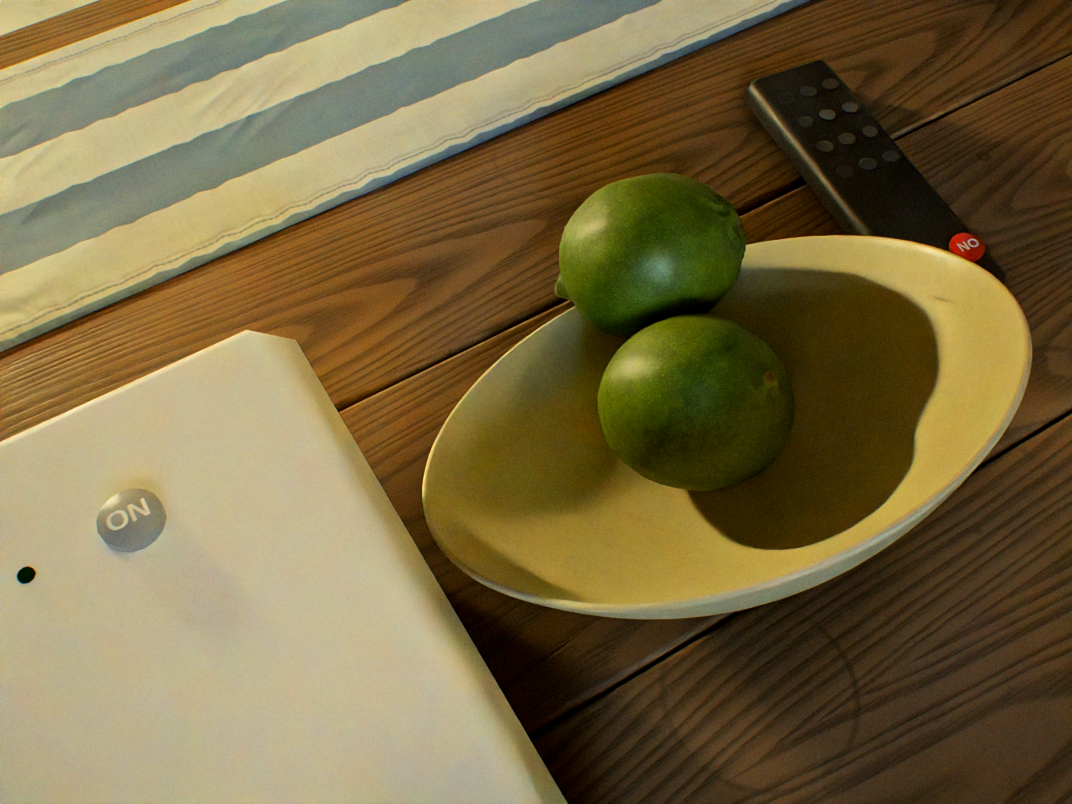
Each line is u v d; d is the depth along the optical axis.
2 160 0.523
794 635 0.387
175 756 0.272
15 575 0.300
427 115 0.533
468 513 0.378
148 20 0.577
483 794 0.265
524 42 0.560
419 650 0.285
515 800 0.265
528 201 0.502
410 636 0.288
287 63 0.556
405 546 0.312
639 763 0.365
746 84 0.541
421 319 0.467
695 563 0.375
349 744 0.273
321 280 0.480
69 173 0.518
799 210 0.495
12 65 0.562
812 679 0.379
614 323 0.409
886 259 0.403
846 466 0.383
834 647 0.385
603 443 0.428
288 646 0.287
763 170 0.509
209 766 0.271
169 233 0.496
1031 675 0.378
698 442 0.366
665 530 0.396
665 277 0.392
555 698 0.377
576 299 0.414
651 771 0.363
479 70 0.550
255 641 0.288
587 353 0.446
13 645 0.289
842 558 0.279
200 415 0.327
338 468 0.319
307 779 0.268
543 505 0.399
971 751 0.364
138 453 0.320
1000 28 0.559
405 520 0.415
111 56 0.562
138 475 0.316
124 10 0.583
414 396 0.446
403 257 0.486
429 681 0.281
